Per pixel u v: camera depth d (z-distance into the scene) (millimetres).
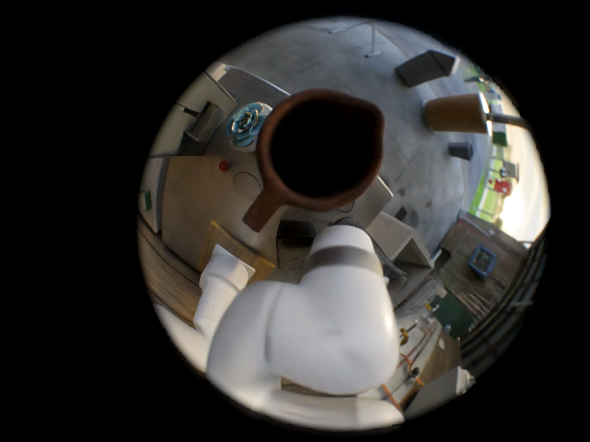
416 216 1767
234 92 89
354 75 653
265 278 307
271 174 79
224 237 205
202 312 83
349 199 107
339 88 709
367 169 104
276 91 132
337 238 126
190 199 141
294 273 335
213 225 184
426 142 1267
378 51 452
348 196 106
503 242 1355
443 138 1337
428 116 1026
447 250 2415
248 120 97
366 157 107
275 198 87
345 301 60
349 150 145
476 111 399
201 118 55
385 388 185
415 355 485
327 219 301
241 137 108
